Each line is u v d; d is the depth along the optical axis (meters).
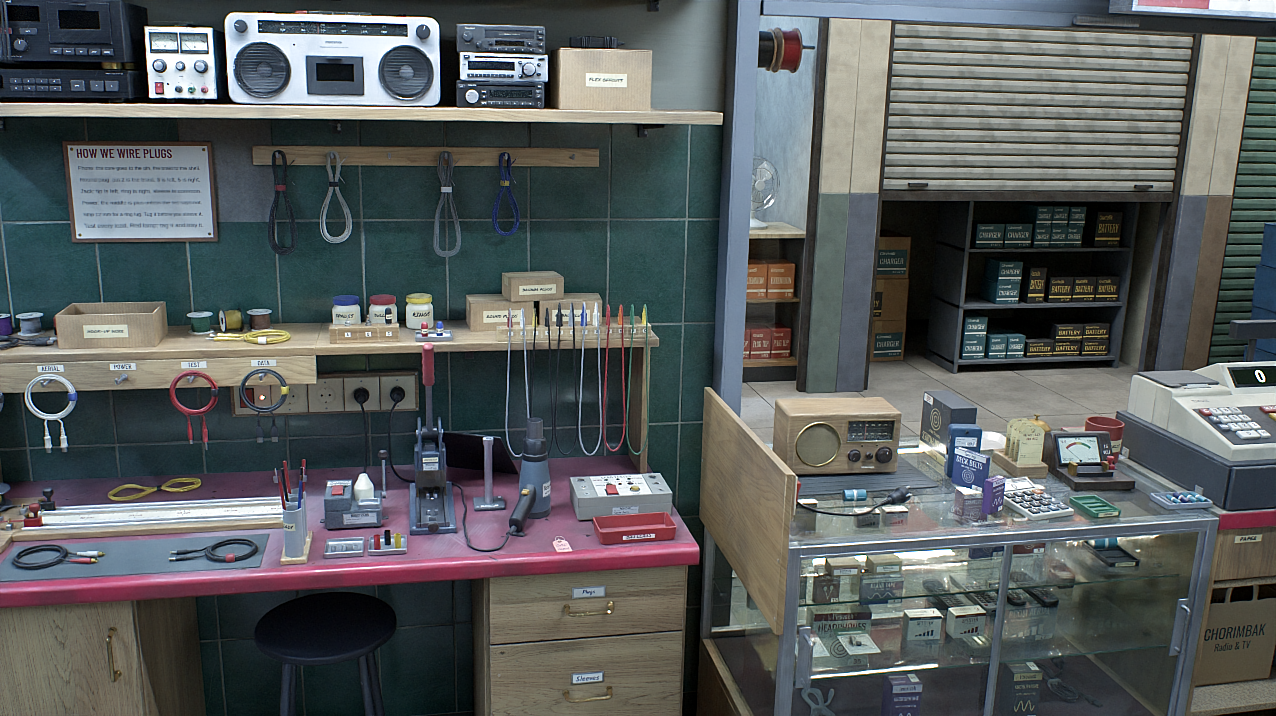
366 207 2.573
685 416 2.866
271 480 2.617
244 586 2.123
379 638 2.398
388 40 2.237
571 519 2.431
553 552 2.260
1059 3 2.710
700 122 2.387
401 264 2.623
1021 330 8.343
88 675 2.138
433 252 2.631
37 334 2.430
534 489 2.405
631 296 2.756
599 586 2.311
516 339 2.469
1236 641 2.595
